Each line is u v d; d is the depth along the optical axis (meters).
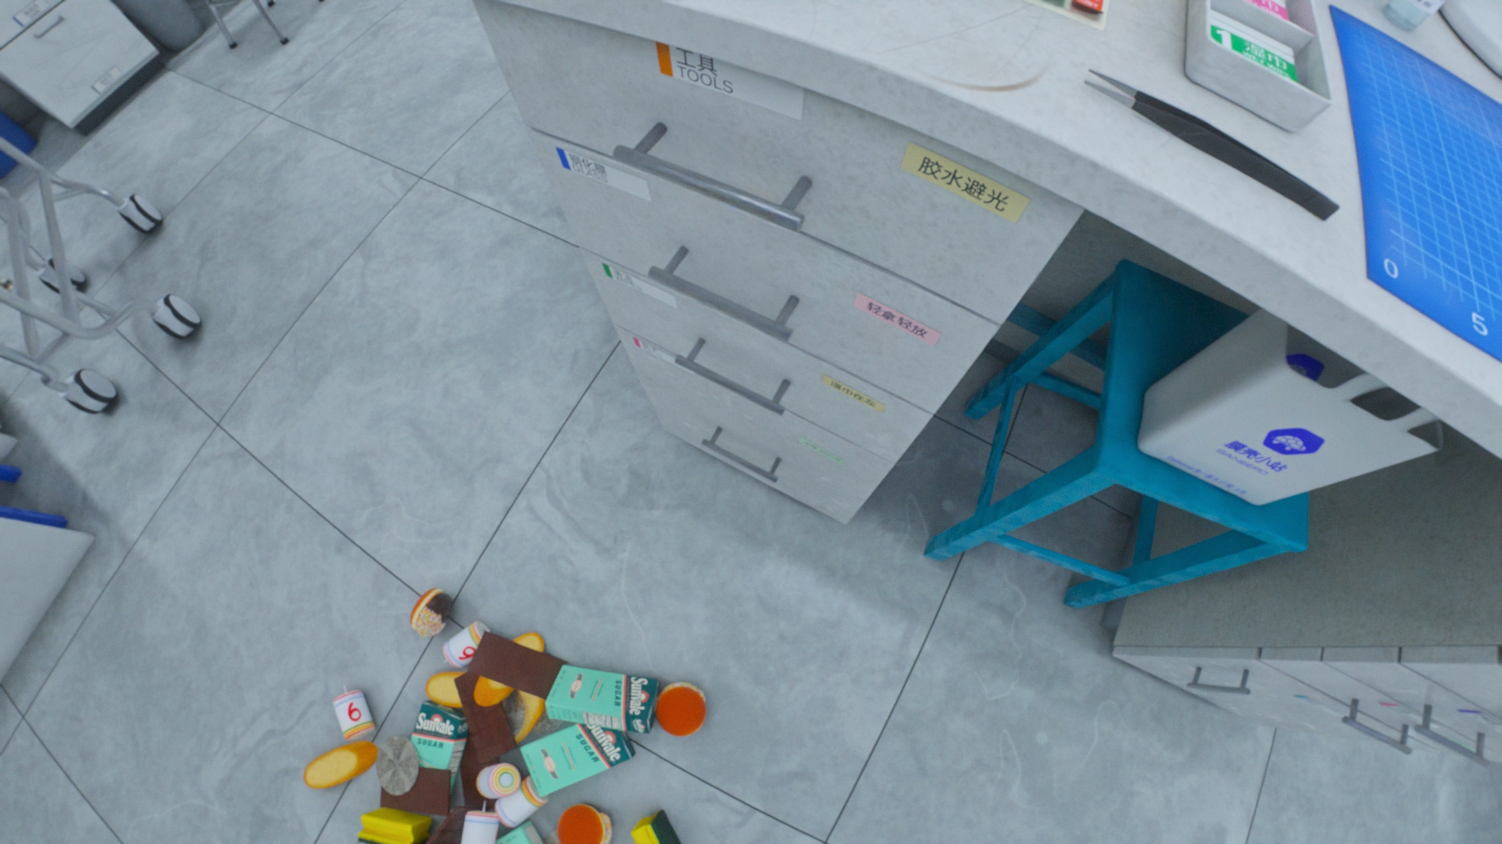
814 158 0.283
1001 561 1.019
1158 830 0.840
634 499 1.040
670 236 0.422
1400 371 0.177
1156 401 0.509
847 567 1.010
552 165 0.407
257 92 1.462
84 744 0.793
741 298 0.455
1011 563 1.018
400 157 1.342
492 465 1.051
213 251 1.227
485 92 1.435
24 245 1.016
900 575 1.007
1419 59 0.244
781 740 0.899
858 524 1.038
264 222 1.262
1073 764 0.887
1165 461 0.511
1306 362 0.403
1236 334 0.404
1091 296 0.677
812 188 0.304
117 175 1.337
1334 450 0.374
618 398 1.110
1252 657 0.581
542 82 0.322
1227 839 0.829
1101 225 0.731
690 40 0.227
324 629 0.919
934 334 0.368
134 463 1.010
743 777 0.875
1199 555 0.631
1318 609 0.516
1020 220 0.251
